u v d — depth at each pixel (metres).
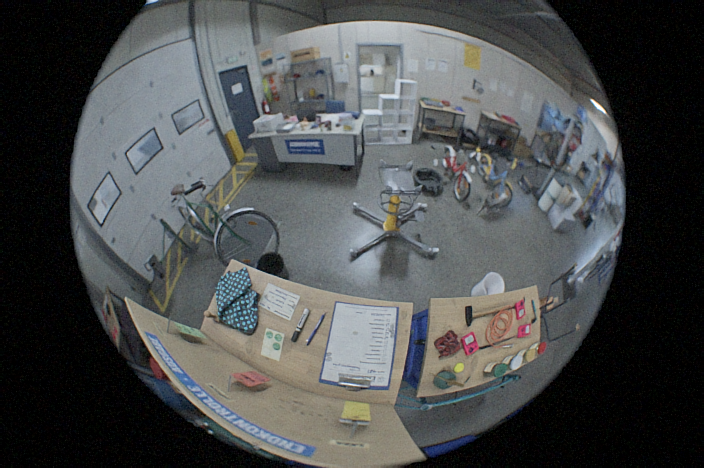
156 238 1.470
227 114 2.806
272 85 3.495
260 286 0.572
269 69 3.324
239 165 3.262
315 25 5.210
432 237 1.789
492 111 2.774
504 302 0.508
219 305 0.447
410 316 0.468
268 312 0.496
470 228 1.798
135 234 1.055
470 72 2.444
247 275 0.598
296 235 1.945
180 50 1.098
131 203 1.016
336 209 2.204
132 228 1.008
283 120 2.726
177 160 1.862
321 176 2.723
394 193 1.276
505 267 1.321
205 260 1.654
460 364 0.355
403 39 2.410
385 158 2.989
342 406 0.209
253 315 0.468
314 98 3.510
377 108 5.283
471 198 2.155
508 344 0.327
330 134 2.159
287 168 2.972
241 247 1.828
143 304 0.846
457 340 0.445
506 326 0.401
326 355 0.386
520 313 0.408
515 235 1.576
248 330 0.420
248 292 0.544
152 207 1.428
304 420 0.110
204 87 2.023
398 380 0.299
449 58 2.408
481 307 0.537
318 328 0.461
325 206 2.253
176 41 0.911
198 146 2.262
